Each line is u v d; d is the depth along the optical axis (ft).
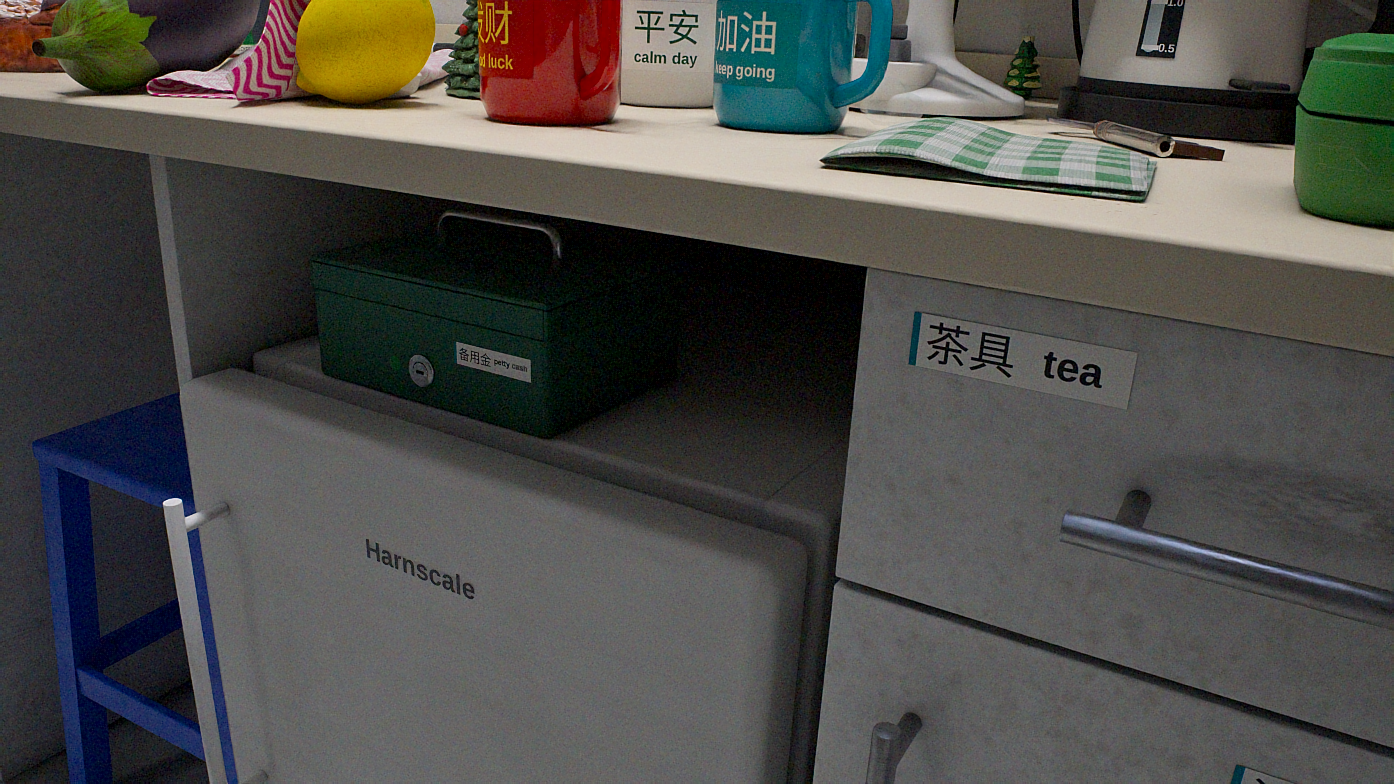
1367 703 1.186
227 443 2.235
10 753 3.830
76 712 3.558
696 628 1.685
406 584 2.046
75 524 3.358
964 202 1.253
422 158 1.637
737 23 1.875
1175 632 1.284
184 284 2.283
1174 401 1.208
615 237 3.720
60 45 2.078
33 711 3.881
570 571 1.797
